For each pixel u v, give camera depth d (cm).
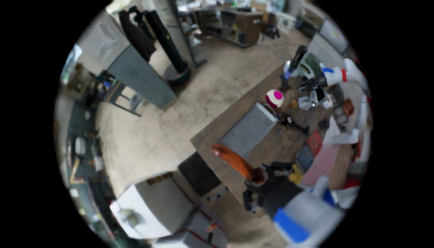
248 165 22.2
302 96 52.4
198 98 160.0
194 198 110.8
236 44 188.0
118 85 89.6
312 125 46.4
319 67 80.8
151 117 165.0
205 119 149.1
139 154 150.0
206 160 51.6
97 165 127.0
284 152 46.4
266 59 166.5
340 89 61.7
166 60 205.5
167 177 102.6
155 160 143.2
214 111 150.4
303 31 207.7
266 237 78.1
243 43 168.2
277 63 161.0
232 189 45.7
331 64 60.7
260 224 92.8
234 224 100.4
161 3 44.3
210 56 184.9
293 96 53.5
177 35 110.3
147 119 165.5
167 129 153.8
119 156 156.5
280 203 8.3
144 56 74.8
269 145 48.9
